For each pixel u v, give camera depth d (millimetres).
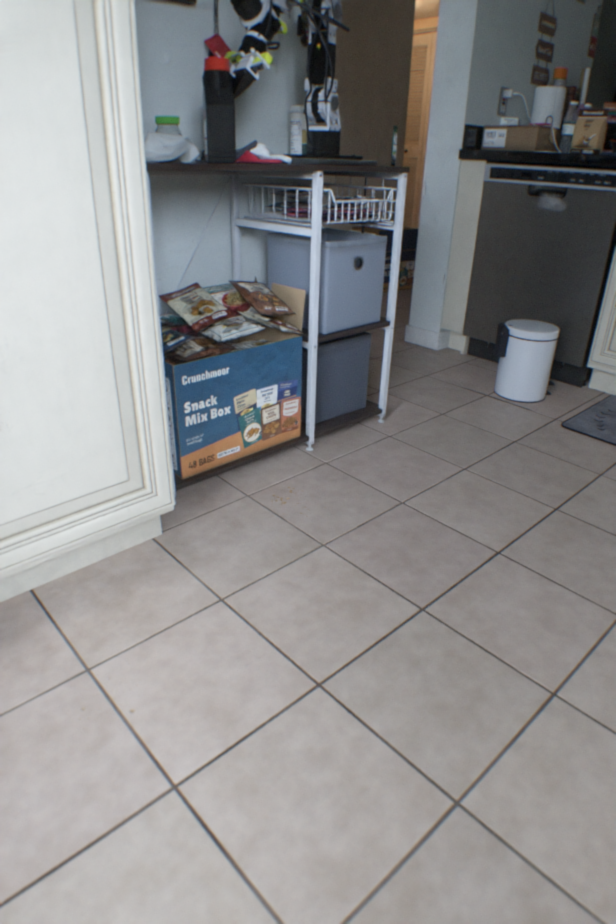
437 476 1749
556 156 2178
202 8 1530
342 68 3575
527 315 2487
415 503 1609
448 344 2942
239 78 1307
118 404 1133
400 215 1759
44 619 1173
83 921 694
